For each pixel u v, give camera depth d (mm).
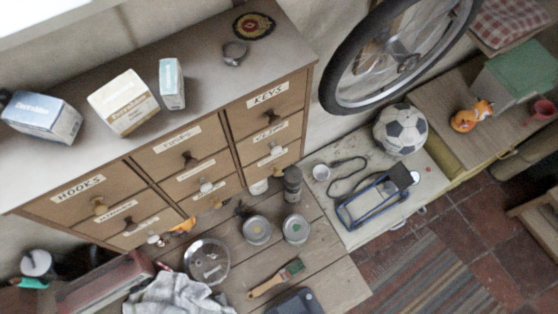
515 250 2069
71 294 1064
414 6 1060
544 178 2228
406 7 802
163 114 622
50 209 623
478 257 2062
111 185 660
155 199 800
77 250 1265
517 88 1392
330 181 1599
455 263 2046
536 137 1912
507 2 1147
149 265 1178
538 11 1124
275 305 1158
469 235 2107
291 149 968
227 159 818
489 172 2250
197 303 1117
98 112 567
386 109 1525
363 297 1174
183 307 1131
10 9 521
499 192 2200
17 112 559
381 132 1502
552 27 1817
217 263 1213
